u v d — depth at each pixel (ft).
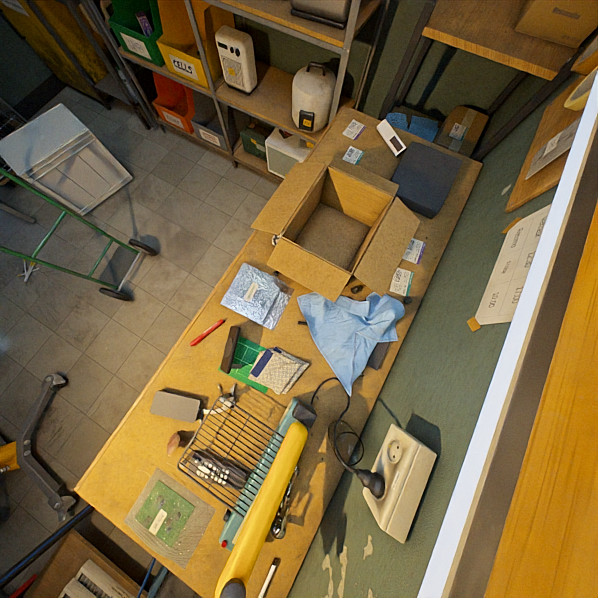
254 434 1.856
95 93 6.068
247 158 5.523
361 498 1.441
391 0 2.883
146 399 1.930
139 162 6.002
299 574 1.617
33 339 4.836
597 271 0.171
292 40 3.819
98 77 6.031
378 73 3.597
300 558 1.649
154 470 1.797
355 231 2.308
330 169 1.938
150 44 4.020
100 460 1.817
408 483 1.042
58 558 3.464
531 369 0.195
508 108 2.765
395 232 1.819
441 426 1.169
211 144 5.641
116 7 4.069
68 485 4.154
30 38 5.476
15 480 4.180
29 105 6.290
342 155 2.569
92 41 4.443
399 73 2.352
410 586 0.897
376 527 1.208
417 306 2.118
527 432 0.174
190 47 4.448
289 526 1.698
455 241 2.160
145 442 1.847
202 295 5.056
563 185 0.282
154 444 1.843
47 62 6.022
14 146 4.413
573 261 0.212
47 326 4.905
